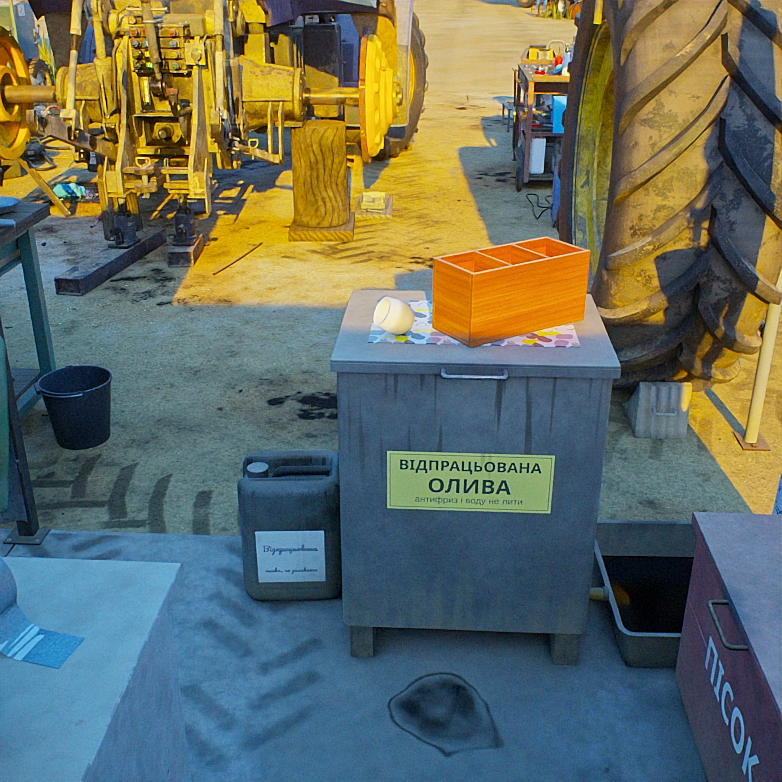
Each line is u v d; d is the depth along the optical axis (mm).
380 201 7157
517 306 2227
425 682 2418
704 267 3094
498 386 2153
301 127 6121
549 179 7667
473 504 2288
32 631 813
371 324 2345
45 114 5155
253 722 2290
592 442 2199
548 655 2513
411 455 2241
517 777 2135
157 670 871
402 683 2414
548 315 2295
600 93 4135
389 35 7044
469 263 2295
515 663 2484
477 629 2445
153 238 6090
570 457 2219
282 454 2730
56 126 5256
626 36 3043
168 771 915
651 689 2394
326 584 2692
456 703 2348
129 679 762
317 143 6133
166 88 5628
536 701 2355
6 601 795
